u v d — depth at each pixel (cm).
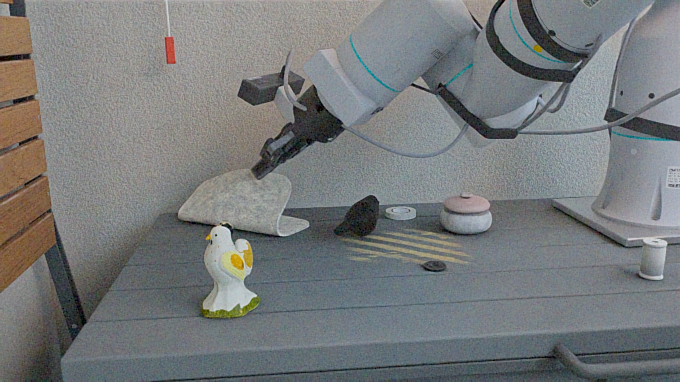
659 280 68.7
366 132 103.7
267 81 81.6
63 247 98.6
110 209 102.9
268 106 100.9
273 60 99.1
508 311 61.6
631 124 83.0
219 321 60.3
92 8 94.4
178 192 103.2
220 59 98.2
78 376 54.1
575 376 61.2
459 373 57.7
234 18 96.8
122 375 54.5
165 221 93.3
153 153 101.1
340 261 75.8
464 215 83.9
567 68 63.6
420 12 67.7
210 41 97.4
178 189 103.1
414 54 70.4
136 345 55.9
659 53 79.0
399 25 69.2
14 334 91.0
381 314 61.3
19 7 88.4
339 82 72.7
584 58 60.2
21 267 82.6
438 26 68.0
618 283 68.0
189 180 102.9
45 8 93.8
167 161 101.7
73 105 97.9
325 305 63.6
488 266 73.5
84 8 94.3
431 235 85.1
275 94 82.9
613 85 85.2
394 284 68.6
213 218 89.0
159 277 71.6
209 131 101.1
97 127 99.2
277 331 58.1
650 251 68.1
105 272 105.6
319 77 73.7
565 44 58.4
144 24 95.8
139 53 96.8
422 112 103.7
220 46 97.7
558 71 62.9
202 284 69.5
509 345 57.5
